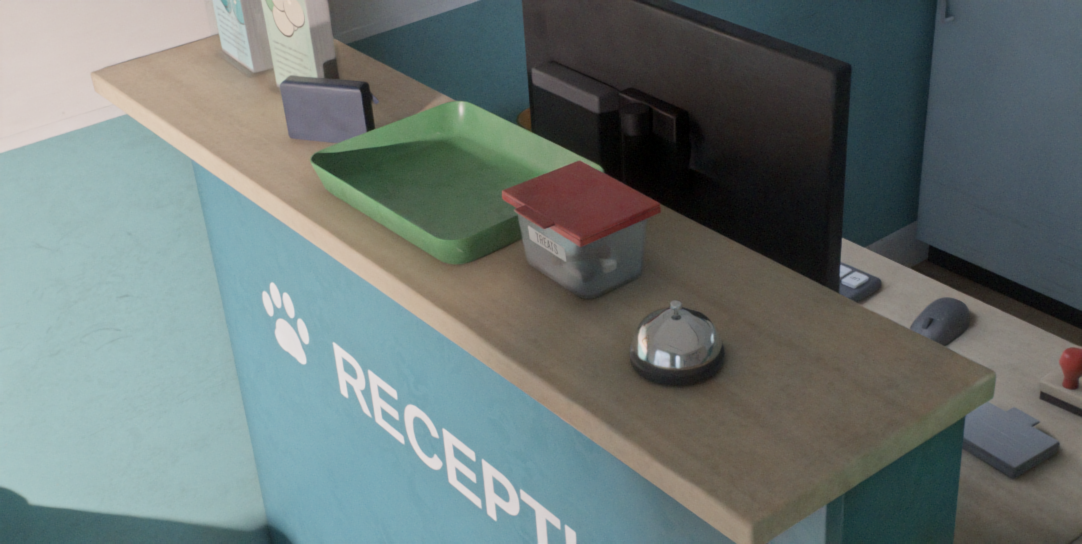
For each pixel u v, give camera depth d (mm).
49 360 2099
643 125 1642
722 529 1136
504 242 1478
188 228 2158
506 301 1399
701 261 1442
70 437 2169
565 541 1604
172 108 1840
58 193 2010
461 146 1694
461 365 1650
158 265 2150
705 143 1629
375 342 1820
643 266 1441
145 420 2240
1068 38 2863
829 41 2945
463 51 2358
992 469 1637
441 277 1446
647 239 1487
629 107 1648
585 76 1756
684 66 1608
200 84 1901
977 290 3344
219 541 2424
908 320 1901
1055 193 3020
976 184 3173
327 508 2191
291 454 2231
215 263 2183
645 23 1635
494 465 1678
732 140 1590
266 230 1972
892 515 1277
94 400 2170
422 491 1876
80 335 2114
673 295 1391
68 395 2140
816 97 1462
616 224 1351
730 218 1643
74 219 2039
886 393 1237
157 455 2279
